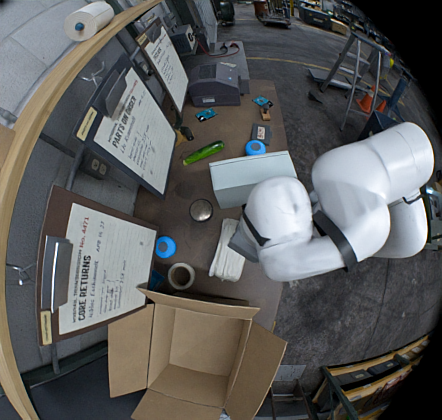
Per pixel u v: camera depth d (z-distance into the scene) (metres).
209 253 0.650
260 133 0.646
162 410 0.331
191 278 0.629
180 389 0.426
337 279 1.052
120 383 0.362
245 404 0.251
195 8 1.059
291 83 1.510
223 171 0.480
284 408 0.738
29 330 0.327
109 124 0.248
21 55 0.171
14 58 0.158
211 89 0.655
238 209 0.643
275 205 0.156
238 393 0.300
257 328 0.343
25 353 0.287
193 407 0.339
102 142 0.243
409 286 0.529
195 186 0.723
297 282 1.204
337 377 0.626
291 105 1.477
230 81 0.608
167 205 0.751
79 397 0.317
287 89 1.521
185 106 0.838
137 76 0.279
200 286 0.636
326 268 0.121
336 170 0.116
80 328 0.224
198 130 0.775
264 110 0.628
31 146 0.150
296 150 1.398
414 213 0.068
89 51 0.170
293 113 1.457
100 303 0.273
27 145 0.144
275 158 0.431
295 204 0.149
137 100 0.300
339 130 1.215
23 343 0.293
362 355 0.658
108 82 0.216
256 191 0.176
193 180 0.732
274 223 0.158
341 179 0.111
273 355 0.256
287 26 1.635
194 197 0.715
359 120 1.088
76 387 0.361
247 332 0.384
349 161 0.104
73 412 0.236
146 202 0.791
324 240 0.123
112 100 0.227
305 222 0.147
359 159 0.095
